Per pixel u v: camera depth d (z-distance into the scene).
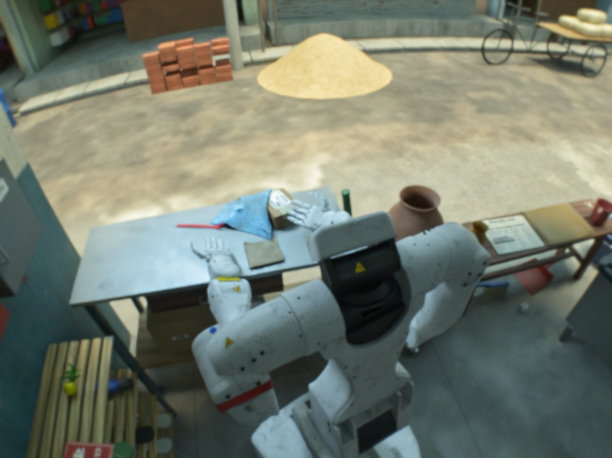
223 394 0.497
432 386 1.673
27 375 0.965
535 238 1.718
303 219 1.261
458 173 3.411
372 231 0.549
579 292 1.983
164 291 1.174
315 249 0.543
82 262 1.272
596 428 1.385
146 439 1.275
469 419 1.530
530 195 3.132
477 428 1.493
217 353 0.507
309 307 0.526
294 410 1.203
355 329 0.576
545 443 1.383
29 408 0.927
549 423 1.449
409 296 0.587
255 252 1.262
